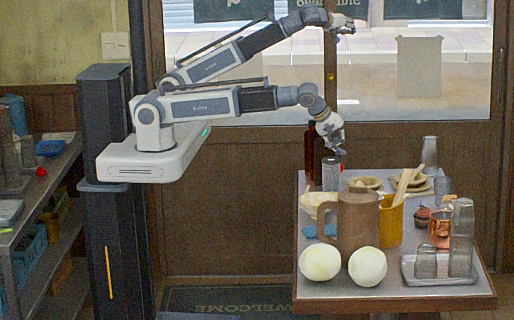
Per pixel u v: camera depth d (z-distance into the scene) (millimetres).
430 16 4265
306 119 7415
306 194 2926
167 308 4242
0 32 4160
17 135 3905
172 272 4570
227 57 3176
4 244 3052
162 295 4377
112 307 3338
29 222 3285
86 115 3114
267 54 9217
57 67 4208
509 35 4067
